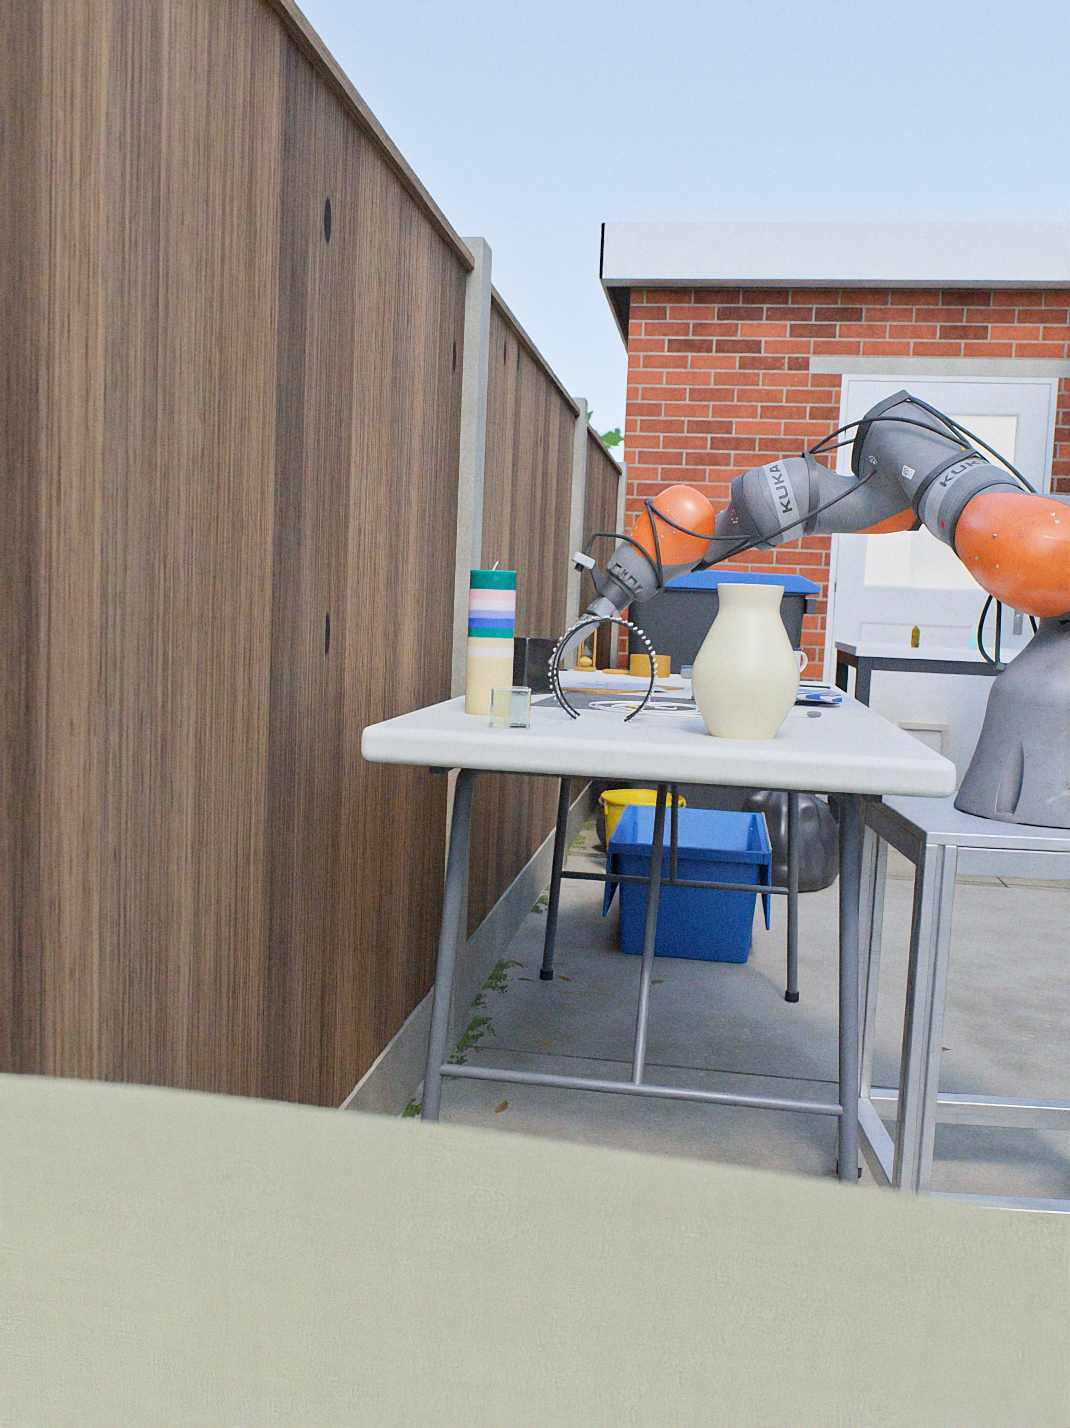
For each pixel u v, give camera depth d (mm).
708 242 5400
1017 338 5365
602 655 5289
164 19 1038
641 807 3591
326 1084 1671
